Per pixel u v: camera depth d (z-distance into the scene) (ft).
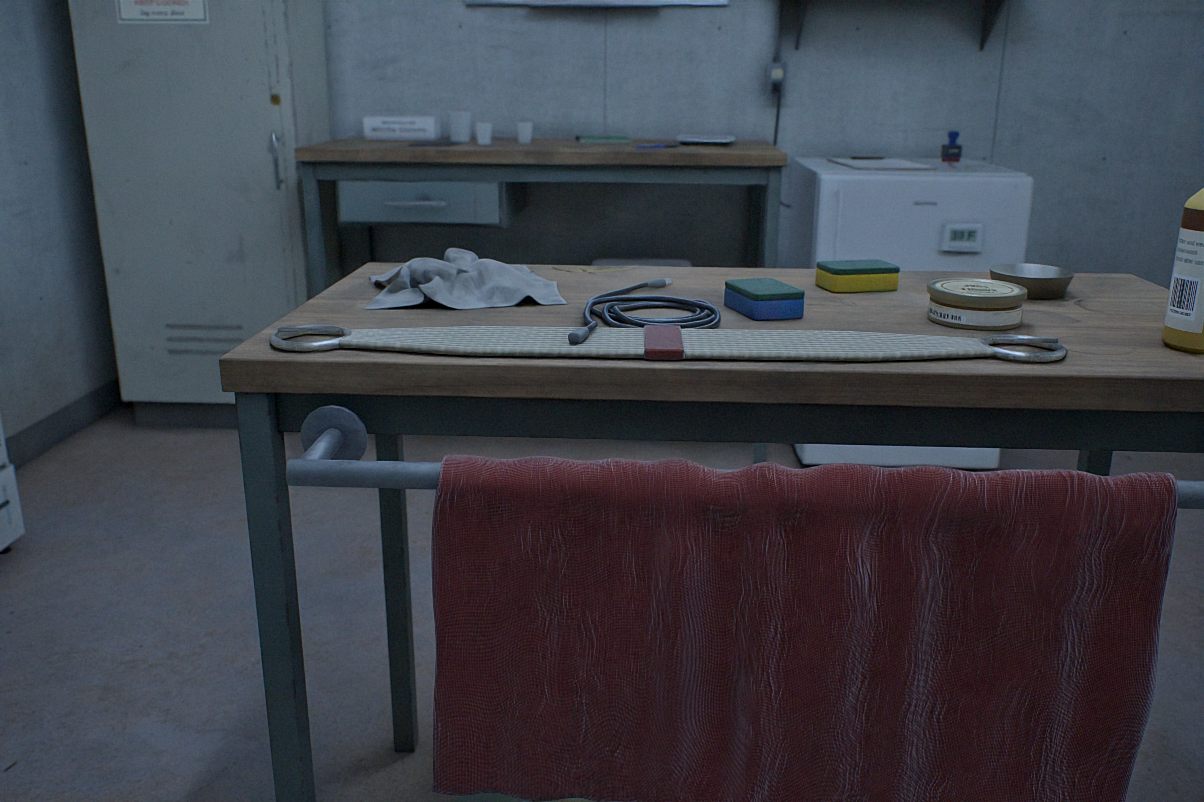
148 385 10.635
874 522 3.013
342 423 3.385
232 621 7.068
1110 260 10.943
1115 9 10.232
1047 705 3.129
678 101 10.699
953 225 8.870
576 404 3.428
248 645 6.772
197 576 7.698
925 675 3.150
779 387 3.291
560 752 3.279
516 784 3.310
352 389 3.366
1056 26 10.305
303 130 10.066
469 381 3.338
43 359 10.152
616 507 3.016
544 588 3.106
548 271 4.885
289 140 9.837
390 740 5.814
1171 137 10.554
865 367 3.298
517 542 3.056
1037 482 2.960
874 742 3.208
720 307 4.145
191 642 6.804
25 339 9.853
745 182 9.104
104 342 11.276
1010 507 2.961
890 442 3.411
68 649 6.712
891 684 3.132
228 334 10.431
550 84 10.715
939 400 3.276
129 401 11.796
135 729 5.897
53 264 10.287
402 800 5.334
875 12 10.353
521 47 10.623
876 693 3.165
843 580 3.017
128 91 9.781
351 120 10.925
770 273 4.871
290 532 3.651
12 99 9.578
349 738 5.830
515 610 3.124
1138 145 10.593
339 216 9.412
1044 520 2.970
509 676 3.204
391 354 3.415
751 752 3.190
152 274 10.289
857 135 10.706
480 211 9.258
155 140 9.902
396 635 5.498
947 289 3.870
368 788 5.422
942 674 3.172
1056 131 10.594
